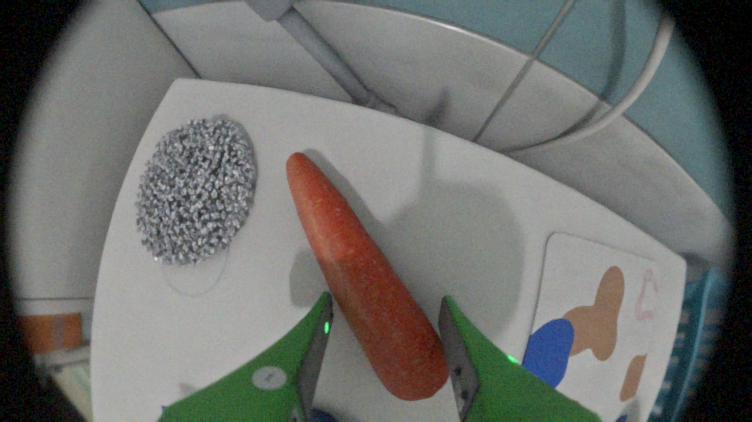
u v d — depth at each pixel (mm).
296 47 193
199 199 171
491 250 164
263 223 168
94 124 148
